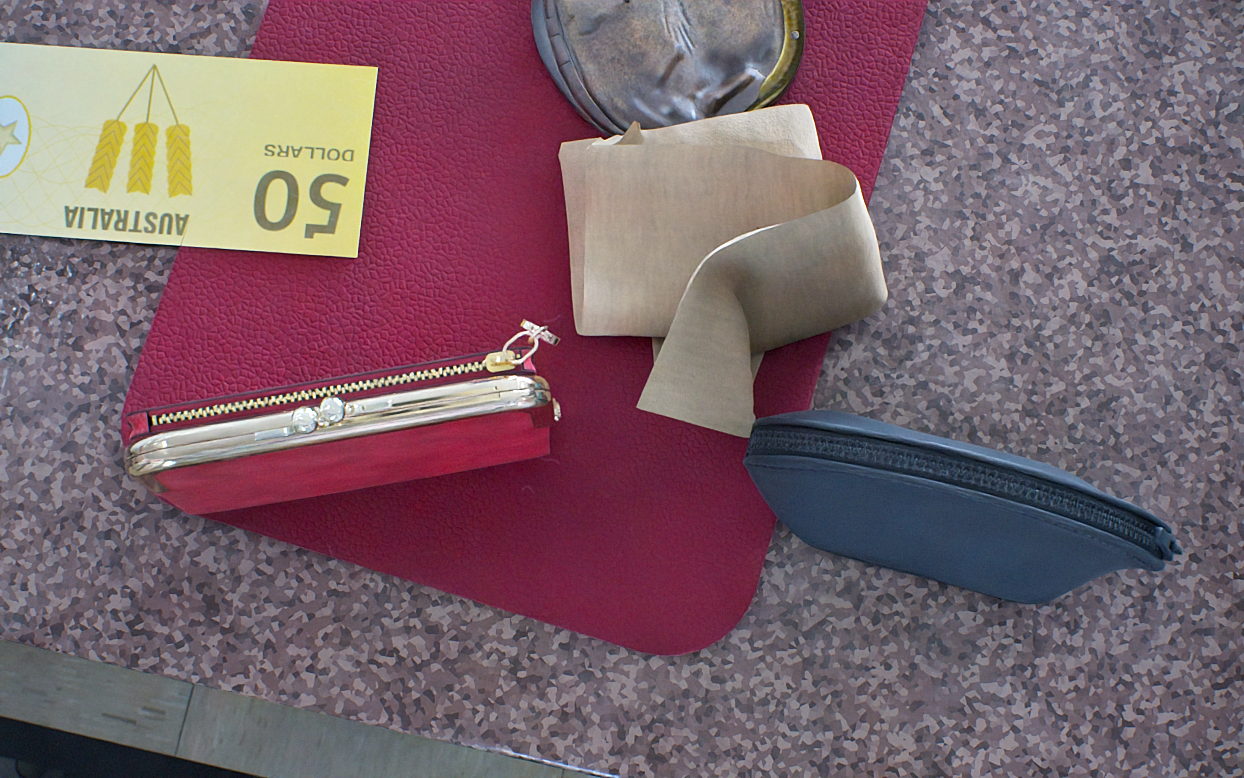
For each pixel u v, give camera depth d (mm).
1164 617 639
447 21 664
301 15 662
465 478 636
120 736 1570
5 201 650
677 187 629
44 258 649
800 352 647
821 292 614
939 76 670
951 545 599
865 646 634
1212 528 645
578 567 632
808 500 600
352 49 661
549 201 653
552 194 654
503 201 653
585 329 627
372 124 656
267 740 1573
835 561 639
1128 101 671
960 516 582
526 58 662
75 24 664
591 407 641
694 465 639
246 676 627
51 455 637
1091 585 640
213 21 665
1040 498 566
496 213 652
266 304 644
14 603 628
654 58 649
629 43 650
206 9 666
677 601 631
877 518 598
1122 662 636
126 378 643
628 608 630
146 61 659
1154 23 676
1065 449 648
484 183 654
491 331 645
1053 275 659
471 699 627
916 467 566
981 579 617
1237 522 645
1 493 635
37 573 630
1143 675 635
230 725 1575
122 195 650
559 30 652
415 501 634
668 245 635
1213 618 640
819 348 647
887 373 651
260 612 630
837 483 586
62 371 642
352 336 643
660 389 595
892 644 635
